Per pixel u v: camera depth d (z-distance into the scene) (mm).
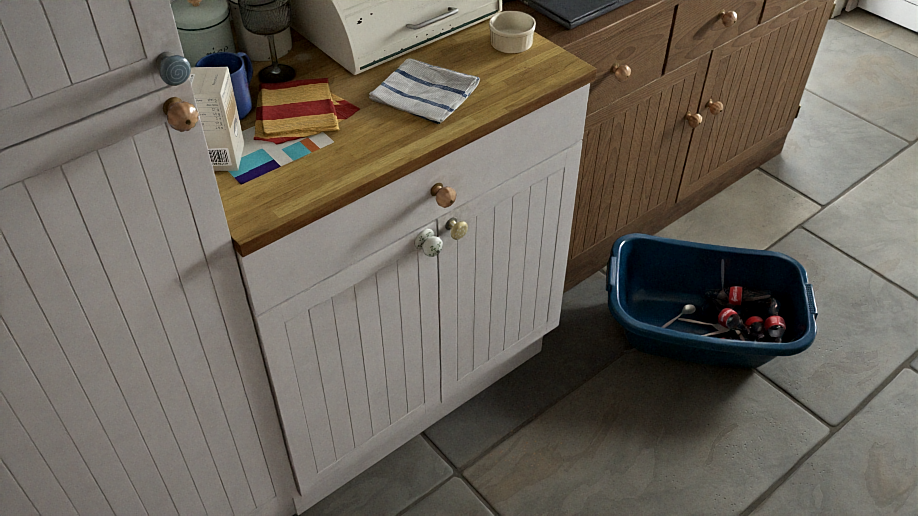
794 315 2189
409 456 2050
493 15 1654
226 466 1587
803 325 2123
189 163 1149
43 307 1128
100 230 1118
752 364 2186
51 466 1298
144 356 1295
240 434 1560
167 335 1302
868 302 2401
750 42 2289
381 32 1567
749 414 2134
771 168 2827
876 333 2320
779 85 2559
